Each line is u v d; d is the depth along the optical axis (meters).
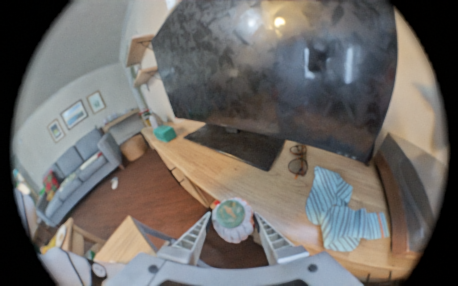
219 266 0.431
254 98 0.286
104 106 1.864
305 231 0.152
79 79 0.960
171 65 0.402
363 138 0.146
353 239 0.096
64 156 0.645
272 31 0.148
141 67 1.076
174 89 0.502
